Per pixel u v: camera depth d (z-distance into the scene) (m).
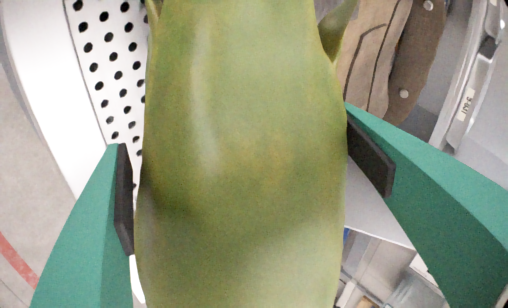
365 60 0.441
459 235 0.063
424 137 0.820
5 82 1.032
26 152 1.237
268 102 0.082
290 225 0.086
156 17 0.083
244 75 0.080
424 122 0.854
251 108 0.081
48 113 0.291
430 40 0.485
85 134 0.333
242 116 0.080
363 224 0.670
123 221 0.074
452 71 0.772
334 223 0.094
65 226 0.066
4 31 0.222
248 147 0.080
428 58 0.501
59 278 0.054
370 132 0.093
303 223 0.088
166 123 0.082
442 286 0.070
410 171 0.078
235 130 0.080
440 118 0.677
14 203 1.288
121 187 0.082
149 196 0.091
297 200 0.086
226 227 0.083
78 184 0.356
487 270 0.054
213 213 0.082
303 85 0.084
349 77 0.436
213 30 0.076
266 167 0.081
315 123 0.085
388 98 0.567
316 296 0.097
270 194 0.082
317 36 0.084
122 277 0.069
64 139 0.317
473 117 0.762
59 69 0.278
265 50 0.080
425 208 0.074
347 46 0.375
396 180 0.085
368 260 1.498
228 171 0.080
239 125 0.080
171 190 0.084
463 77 0.591
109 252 0.064
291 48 0.082
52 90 0.283
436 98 0.846
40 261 1.538
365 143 0.093
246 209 0.082
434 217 0.071
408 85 0.545
